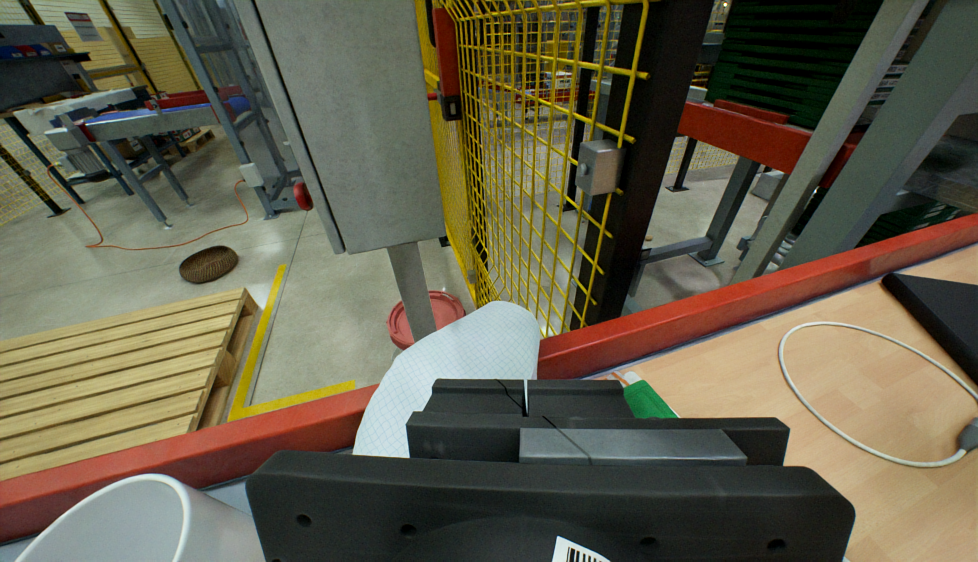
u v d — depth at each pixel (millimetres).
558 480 50
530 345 255
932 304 332
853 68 601
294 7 269
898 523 200
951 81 451
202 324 1472
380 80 325
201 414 1154
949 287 352
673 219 2393
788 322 345
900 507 207
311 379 1399
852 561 187
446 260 2065
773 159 830
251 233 2444
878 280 395
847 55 680
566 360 279
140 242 2416
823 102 746
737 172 1635
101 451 1009
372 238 433
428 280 1914
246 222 2593
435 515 51
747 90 918
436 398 83
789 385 285
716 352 318
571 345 276
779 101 837
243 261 2144
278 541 57
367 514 53
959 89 452
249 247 2283
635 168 289
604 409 75
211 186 3284
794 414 264
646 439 59
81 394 1183
